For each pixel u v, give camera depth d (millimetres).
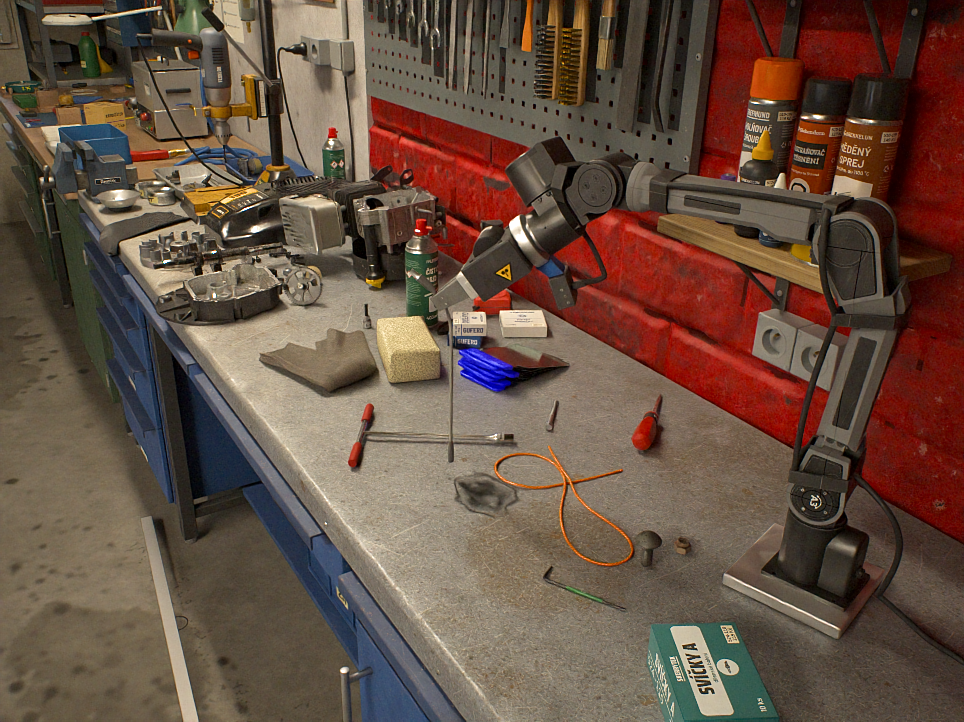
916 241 1108
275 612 2284
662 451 1309
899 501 1209
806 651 939
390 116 2284
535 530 1128
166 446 2424
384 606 1049
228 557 2486
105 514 2662
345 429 1353
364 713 1262
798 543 993
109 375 3000
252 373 1525
